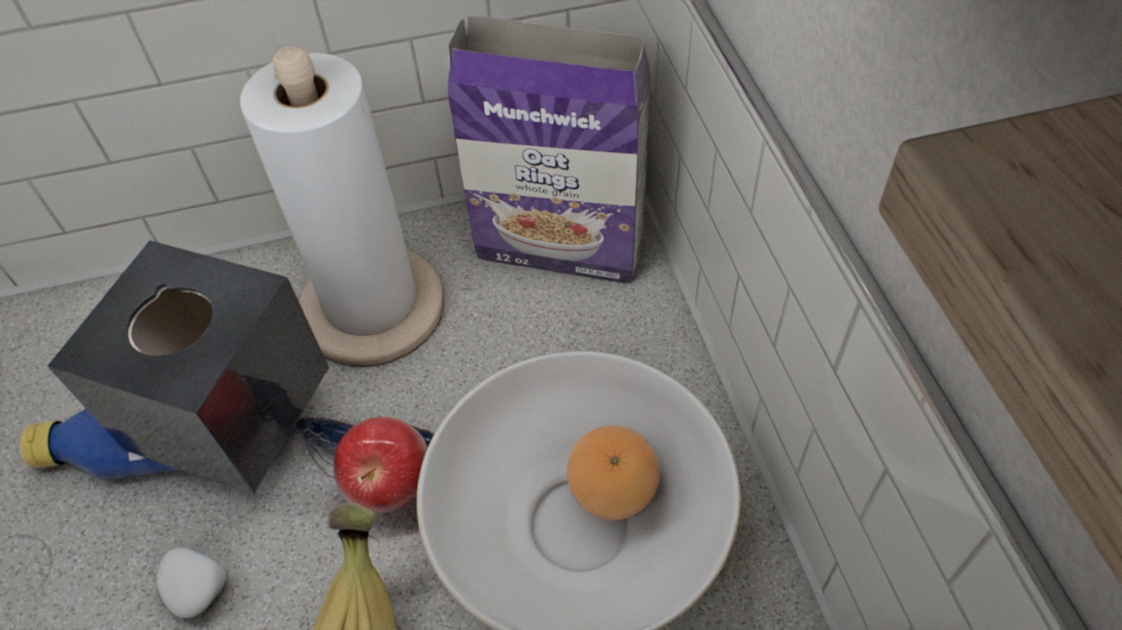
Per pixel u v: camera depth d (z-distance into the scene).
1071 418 0.139
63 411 0.856
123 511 0.792
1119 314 0.144
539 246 0.914
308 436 0.832
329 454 0.820
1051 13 0.347
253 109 0.688
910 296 0.500
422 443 0.756
